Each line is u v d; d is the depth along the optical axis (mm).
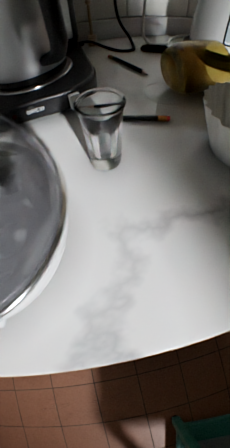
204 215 205
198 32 306
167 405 817
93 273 187
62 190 146
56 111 274
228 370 858
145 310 172
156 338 161
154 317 169
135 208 212
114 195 220
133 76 322
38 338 166
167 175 228
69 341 164
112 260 192
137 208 212
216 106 233
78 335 166
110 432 774
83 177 233
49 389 876
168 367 896
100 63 351
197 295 173
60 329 169
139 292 178
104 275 186
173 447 715
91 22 347
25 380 895
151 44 357
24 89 261
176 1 349
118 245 197
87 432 777
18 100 253
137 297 176
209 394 818
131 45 389
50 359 158
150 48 358
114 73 330
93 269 189
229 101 230
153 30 406
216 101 228
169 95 293
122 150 247
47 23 167
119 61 342
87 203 218
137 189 222
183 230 199
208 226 200
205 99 203
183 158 237
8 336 167
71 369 155
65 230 150
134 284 181
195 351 916
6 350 162
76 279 186
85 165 240
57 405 841
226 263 183
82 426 792
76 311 174
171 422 777
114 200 218
